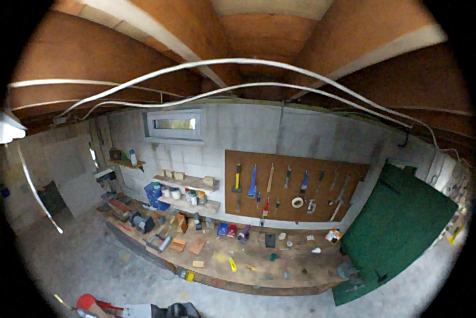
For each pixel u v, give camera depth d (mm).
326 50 229
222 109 915
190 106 947
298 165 943
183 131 1092
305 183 937
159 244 995
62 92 196
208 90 986
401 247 362
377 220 756
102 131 1289
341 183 924
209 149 1060
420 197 336
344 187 884
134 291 780
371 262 605
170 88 614
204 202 1173
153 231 1182
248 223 1319
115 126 1191
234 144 1002
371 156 795
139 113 1057
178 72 644
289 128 878
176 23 130
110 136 1250
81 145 1632
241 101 879
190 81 803
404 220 438
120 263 1070
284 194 1065
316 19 210
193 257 940
